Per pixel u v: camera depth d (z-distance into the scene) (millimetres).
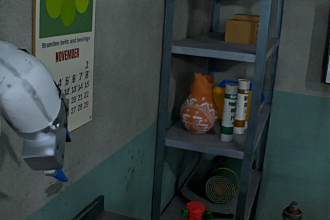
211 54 1592
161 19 1598
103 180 1304
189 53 1619
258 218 2712
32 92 479
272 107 2521
